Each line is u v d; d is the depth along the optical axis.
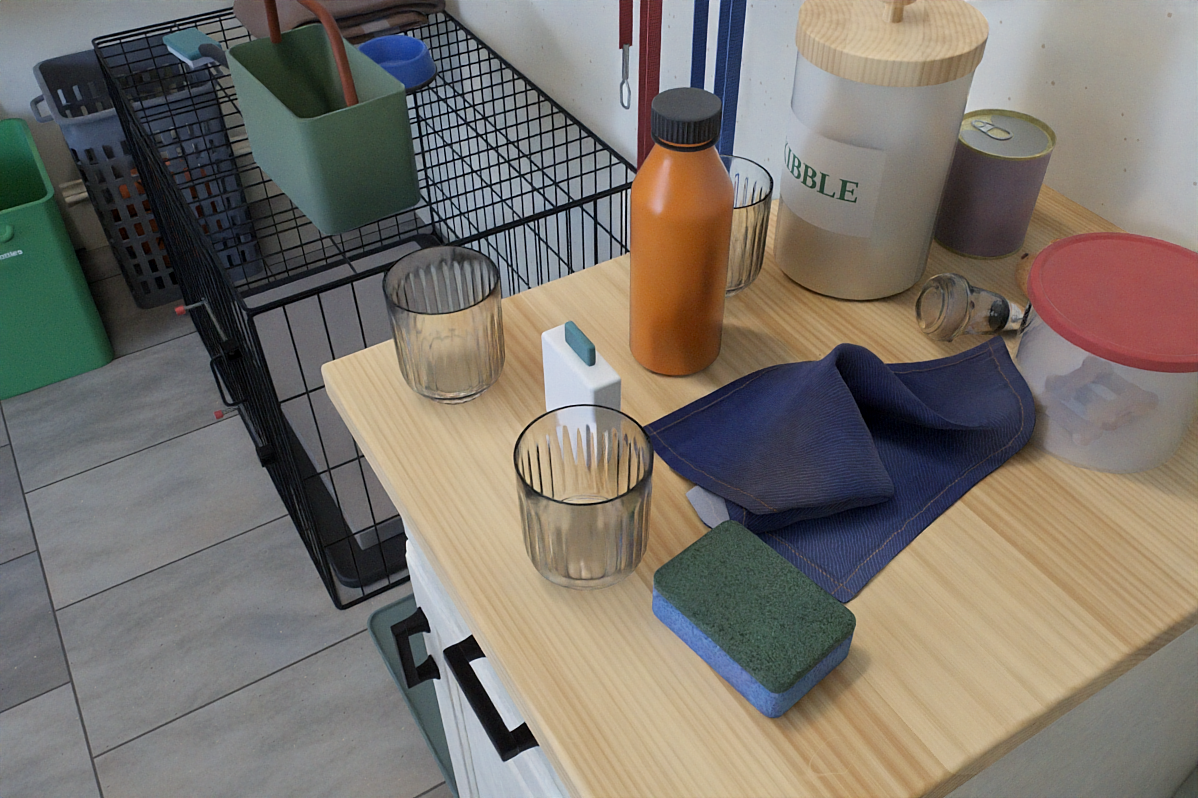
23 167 2.146
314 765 1.495
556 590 0.593
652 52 1.232
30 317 1.986
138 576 1.746
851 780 0.508
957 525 0.624
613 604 0.585
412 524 0.643
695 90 0.627
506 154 1.951
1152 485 0.645
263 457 1.636
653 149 0.636
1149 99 0.792
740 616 0.540
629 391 0.714
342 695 1.577
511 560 0.609
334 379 0.726
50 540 1.805
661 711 0.536
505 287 2.230
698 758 0.517
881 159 0.698
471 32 1.834
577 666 0.556
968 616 0.577
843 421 0.615
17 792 1.471
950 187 0.804
